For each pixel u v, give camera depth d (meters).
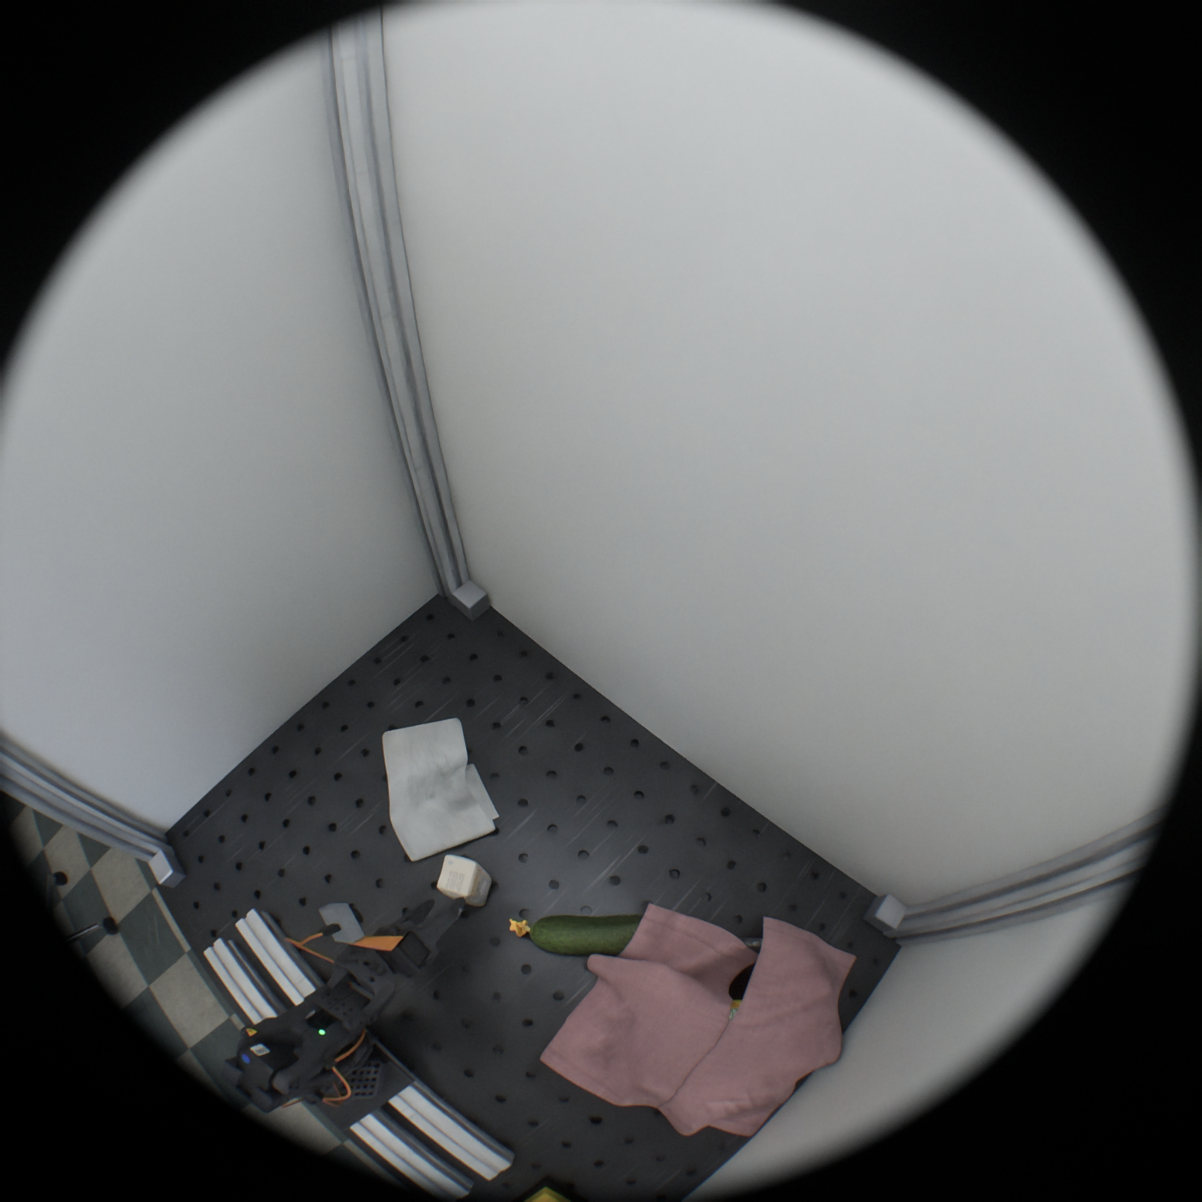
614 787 0.678
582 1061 0.462
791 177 0.195
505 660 0.785
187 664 0.521
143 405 0.341
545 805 0.663
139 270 0.266
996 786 0.329
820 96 0.151
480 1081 0.441
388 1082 0.398
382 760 0.690
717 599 0.452
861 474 0.284
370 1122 0.362
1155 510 0.150
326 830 0.626
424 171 0.339
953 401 0.215
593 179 0.265
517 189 0.304
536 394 0.444
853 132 0.156
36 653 0.334
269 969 0.470
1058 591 0.221
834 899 0.575
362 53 0.249
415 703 0.742
